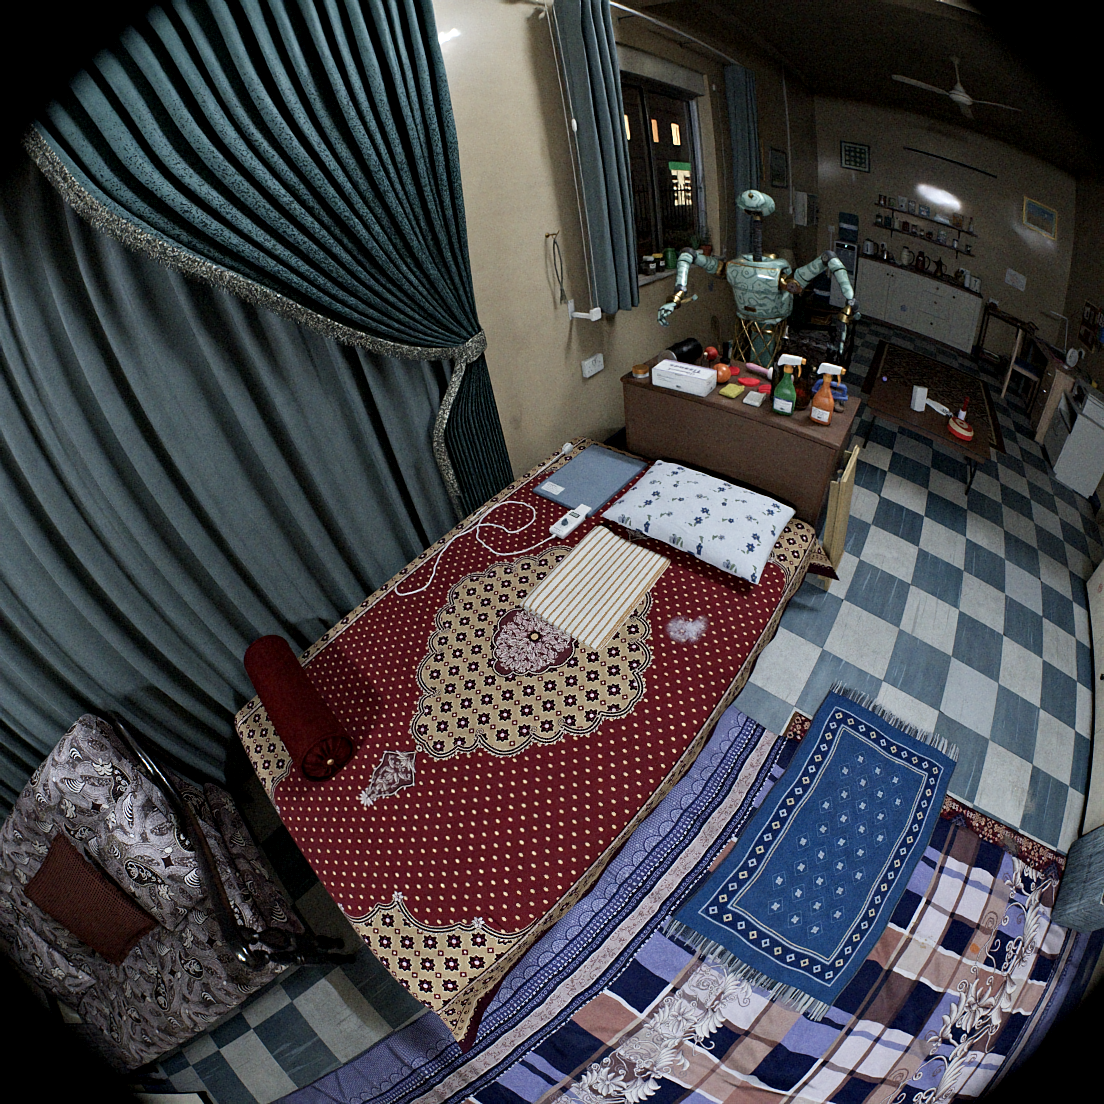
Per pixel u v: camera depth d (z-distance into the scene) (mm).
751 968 865
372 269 1056
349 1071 641
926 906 811
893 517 2025
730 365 1759
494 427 1765
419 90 792
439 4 652
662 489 1562
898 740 1262
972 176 2183
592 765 1054
